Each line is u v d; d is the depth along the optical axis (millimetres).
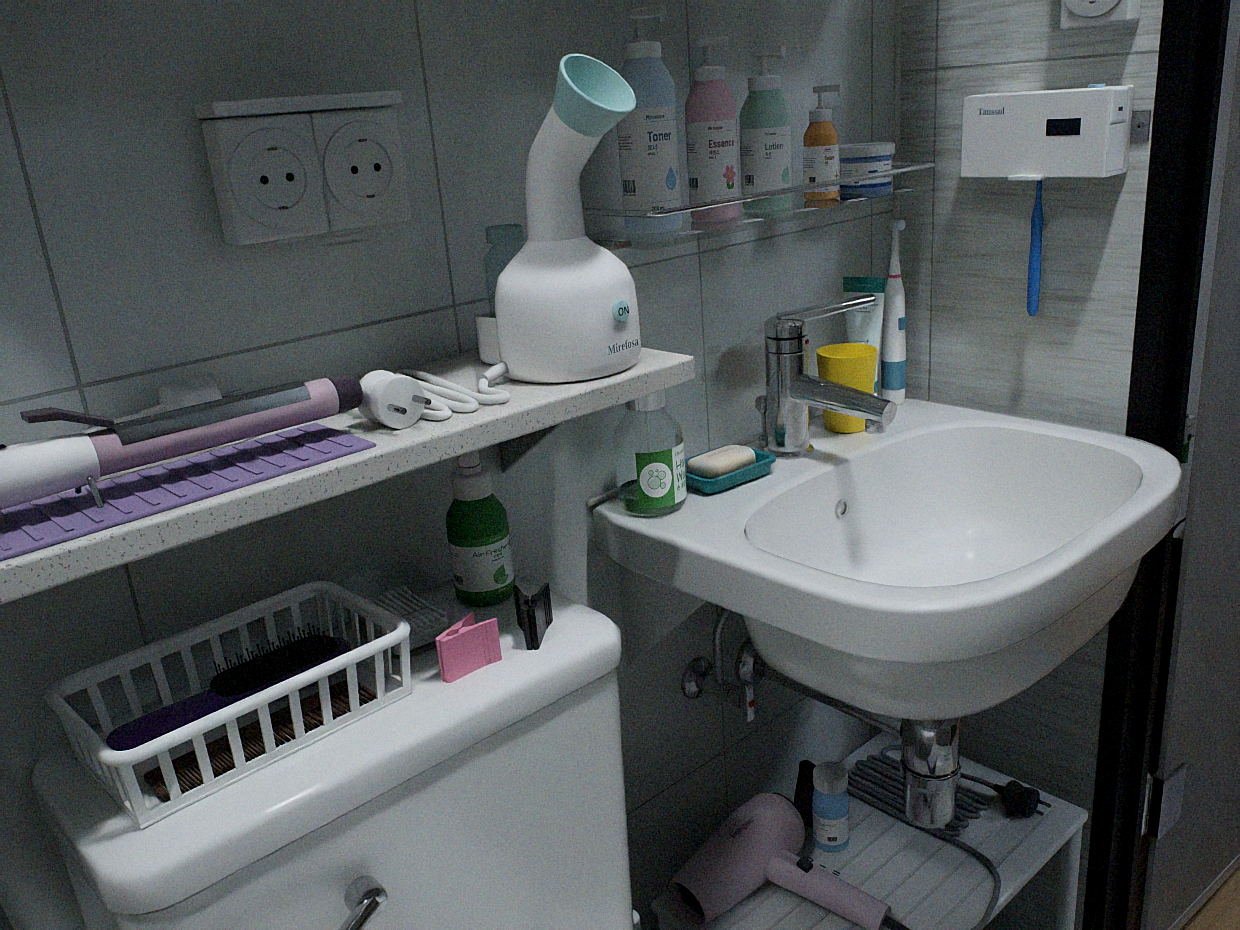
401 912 728
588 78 746
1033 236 1141
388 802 700
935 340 1307
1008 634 813
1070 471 1133
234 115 707
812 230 1196
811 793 1285
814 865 1164
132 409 731
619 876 884
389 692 734
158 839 616
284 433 697
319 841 669
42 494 562
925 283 1295
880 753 1418
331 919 689
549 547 1020
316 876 673
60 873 761
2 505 550
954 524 1209
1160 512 955
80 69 669
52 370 692
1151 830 1376
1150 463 1035
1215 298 1141
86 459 571
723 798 1298
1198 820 1462
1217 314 1147
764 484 1056
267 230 741
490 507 849
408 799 711
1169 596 1957
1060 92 1057
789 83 1121
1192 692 1343
